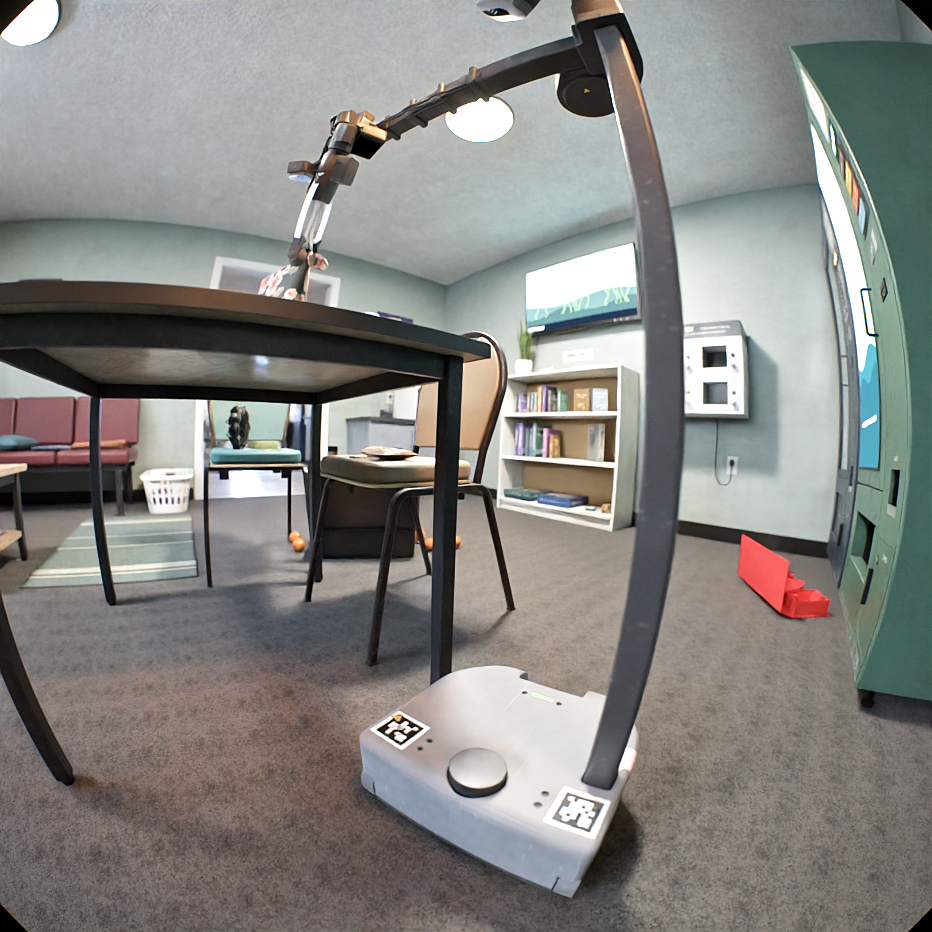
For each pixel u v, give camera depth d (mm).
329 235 2909
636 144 274
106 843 164
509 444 3215
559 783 337
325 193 540
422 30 897
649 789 430
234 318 416
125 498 2240
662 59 882
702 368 1907
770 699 583
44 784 176
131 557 1211
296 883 246
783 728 478
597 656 895
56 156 801
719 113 1100
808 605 931
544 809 298
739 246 1806
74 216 1472
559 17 777
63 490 1843
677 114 1224
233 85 1009
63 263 1549
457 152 1866
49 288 215
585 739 414
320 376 920
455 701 507
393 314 3795
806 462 1637
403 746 401
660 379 294
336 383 1049
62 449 1560
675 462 291
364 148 533
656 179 271
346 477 959
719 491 2085
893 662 380
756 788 358
